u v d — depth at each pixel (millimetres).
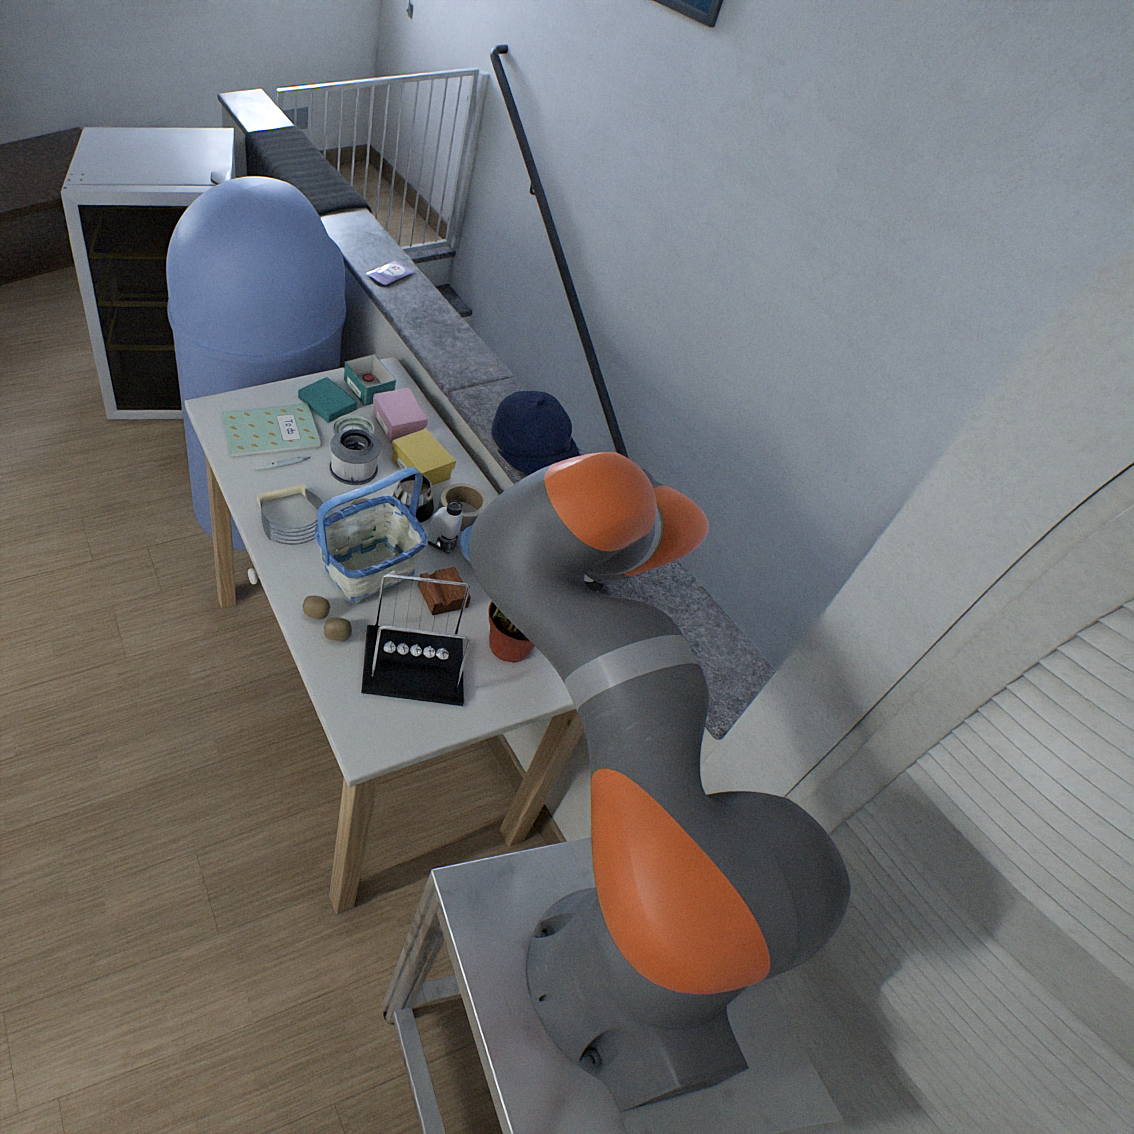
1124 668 749
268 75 4018
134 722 2160
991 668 841
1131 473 716
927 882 977
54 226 3601
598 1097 978
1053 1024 907
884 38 1837
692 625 1432
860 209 1989
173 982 1750
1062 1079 923
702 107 2359
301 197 1973
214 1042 1676
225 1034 1686
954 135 1754
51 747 2107
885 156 1896
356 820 1493
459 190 3633
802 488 2375
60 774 2059
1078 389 731
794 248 2198
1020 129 1657
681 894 732
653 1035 899
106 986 1740
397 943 1816
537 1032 1026
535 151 3143
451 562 1592
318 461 1779
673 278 2644
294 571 1565
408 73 3889
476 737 1342
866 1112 1186
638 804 785
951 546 872
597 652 870
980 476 825
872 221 1968
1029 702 816
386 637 1441
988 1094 1002
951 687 888
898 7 1802
